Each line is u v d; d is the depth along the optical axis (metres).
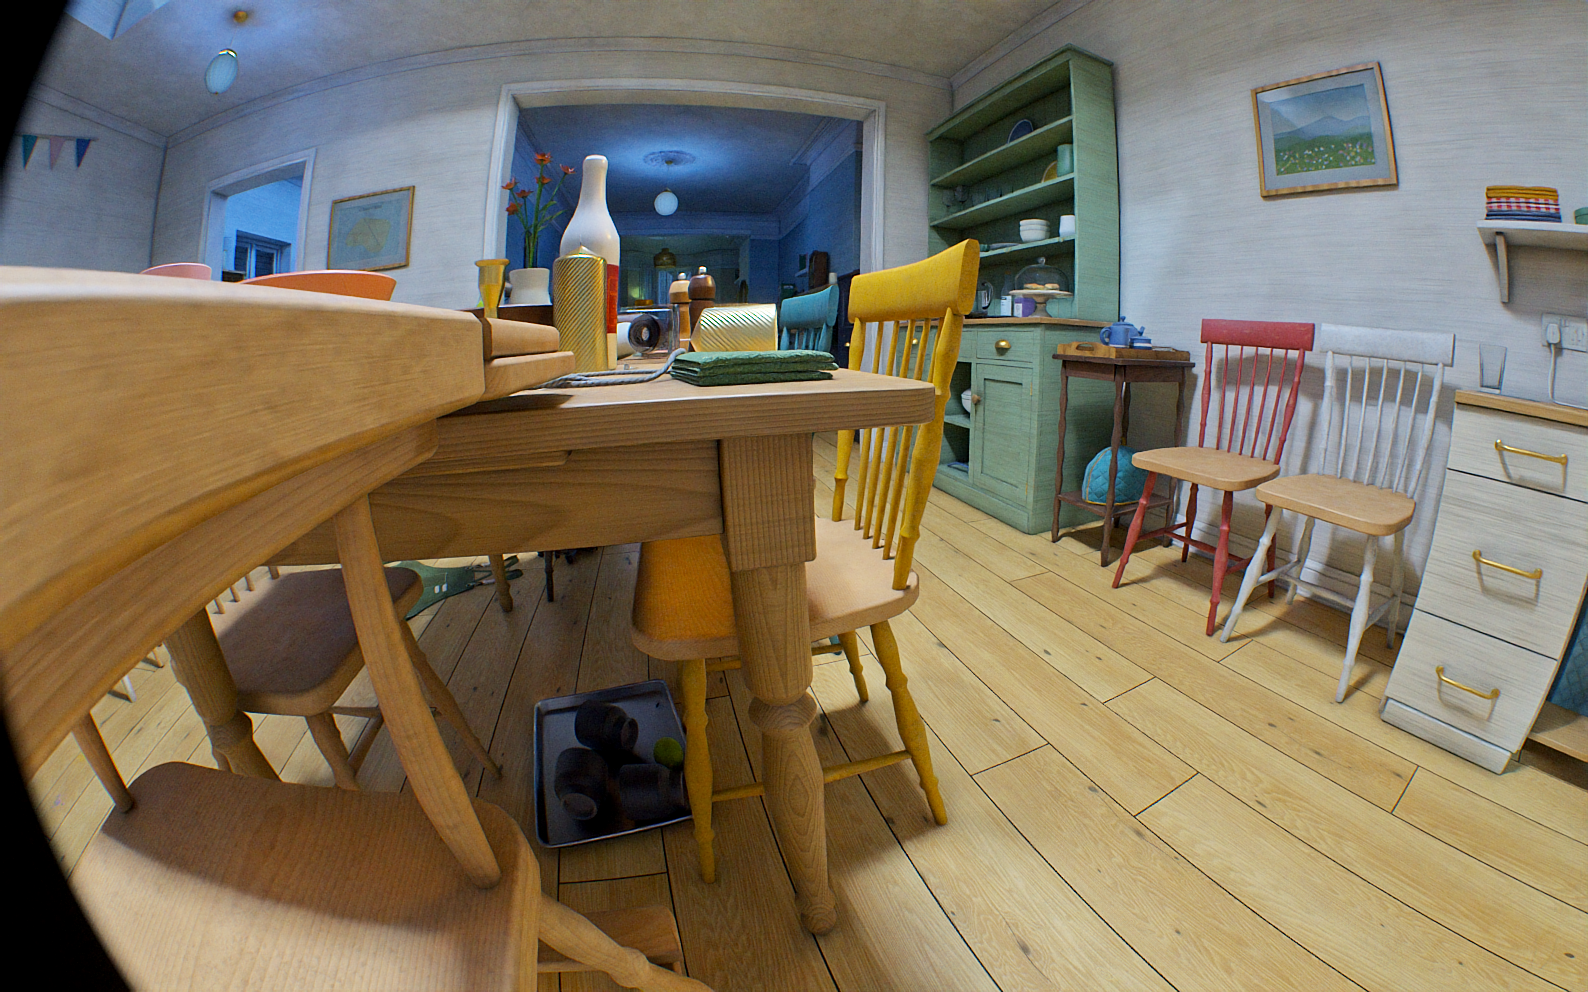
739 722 1.031
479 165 2.114
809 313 1.370
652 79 2.445
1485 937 0.258
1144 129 1.973
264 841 0.074
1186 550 1.853
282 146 1.346
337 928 0.066
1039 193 2.360
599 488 0.364
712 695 1.114
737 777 0.867
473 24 1.658
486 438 0.235
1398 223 1.123
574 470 0.353
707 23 2.312
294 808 0.103
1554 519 0.533
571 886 0.543
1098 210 2.110
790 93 2.828
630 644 1.280
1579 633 0.542
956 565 1.913
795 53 2.769
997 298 3.045
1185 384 1.914
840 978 0.484
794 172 5.909
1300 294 1.488
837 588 0.731
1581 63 0.407
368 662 0.105
